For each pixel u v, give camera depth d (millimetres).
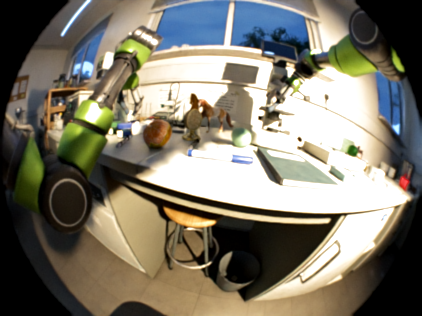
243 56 691
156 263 614
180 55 760
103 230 442
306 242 280
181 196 263
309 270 254
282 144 404
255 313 335
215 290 543
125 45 147
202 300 458
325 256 222
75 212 94
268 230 651
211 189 185
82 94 534
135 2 563
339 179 230
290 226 426
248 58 707
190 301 440
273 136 407
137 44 162
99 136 145
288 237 407
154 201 587
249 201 179
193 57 779
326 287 324
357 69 82
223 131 734
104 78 144
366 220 157
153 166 204
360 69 75
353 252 196
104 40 806
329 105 629
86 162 126
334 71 551
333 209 152
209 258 811
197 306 408
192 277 631
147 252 520
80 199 107
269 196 170
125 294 341
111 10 587
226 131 752
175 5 580
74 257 351
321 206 157
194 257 805
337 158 331
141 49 171
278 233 511
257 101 795
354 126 625
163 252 721
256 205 179
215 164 247
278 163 253
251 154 345
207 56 761
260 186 184
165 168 204
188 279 610
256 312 342
